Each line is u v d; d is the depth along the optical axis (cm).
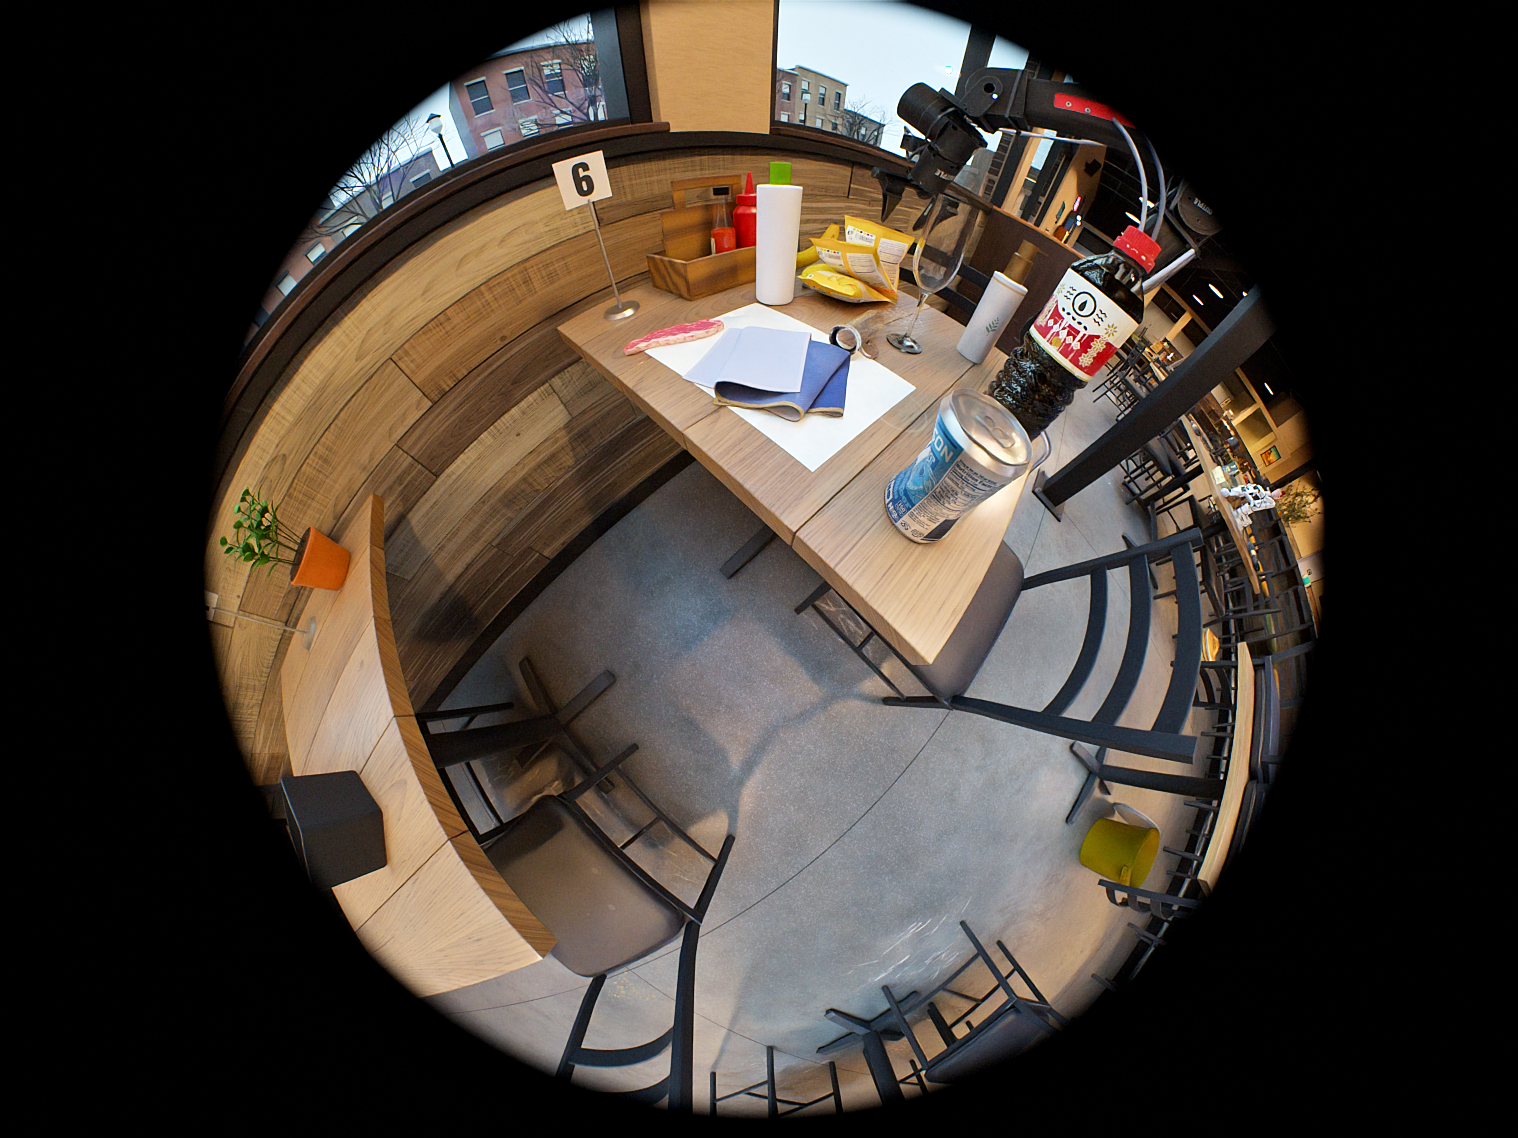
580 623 91.0
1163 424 45.8
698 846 53.7
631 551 101.3
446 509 46.1
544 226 24.6
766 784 74.7
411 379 24.8
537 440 57.6
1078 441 141.4
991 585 51.7
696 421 27.1
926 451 20.0
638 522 105.5
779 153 33.6
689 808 70.6
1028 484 120.1
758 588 97.7
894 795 72.3
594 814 66.7
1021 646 89.9
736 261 35.9
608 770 56.3
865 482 24.8
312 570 12.6
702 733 80.3
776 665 88.8
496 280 26.0
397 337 18.4
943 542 22.9
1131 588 26.8
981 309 27.7
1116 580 100.8
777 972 42.6
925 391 30.4
